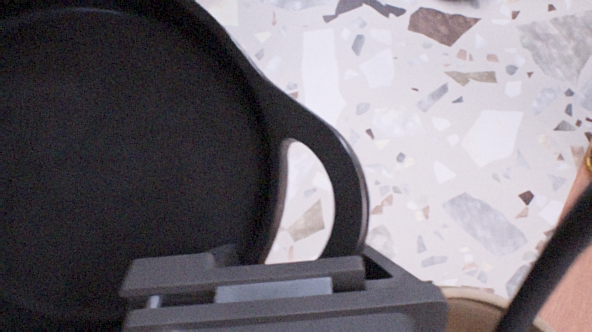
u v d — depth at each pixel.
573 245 0.059
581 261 0.558
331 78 0.600
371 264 0.189
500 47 0.614
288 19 0.616
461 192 0.573
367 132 0.586
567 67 0.610
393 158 0.580
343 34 0.613
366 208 0.180
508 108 0.596
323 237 0.558
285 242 0.556
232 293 0.146
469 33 0.617
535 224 0.566
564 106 0.599
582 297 0.550
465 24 0.620
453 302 0.454
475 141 0.586
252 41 0.609
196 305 0.140
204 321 0.134
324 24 0.616
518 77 0.606
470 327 0.488
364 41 0.612
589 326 0.543
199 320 0.134
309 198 0.568
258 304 0.137
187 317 0.136
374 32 0.615
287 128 0.202
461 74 0.605
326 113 0.590
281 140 0.204
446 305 0.132
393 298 0.134
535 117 0.595
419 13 0.622
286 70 0.601
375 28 0.616
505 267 0.555
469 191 0.573
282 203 0.208
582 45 0.617
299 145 0.581
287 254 0.553
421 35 0.615
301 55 0.606
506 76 0.606
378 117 0.591
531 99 0.600
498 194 0.573
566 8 0.628
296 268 0.150
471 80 0.603
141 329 0.135
